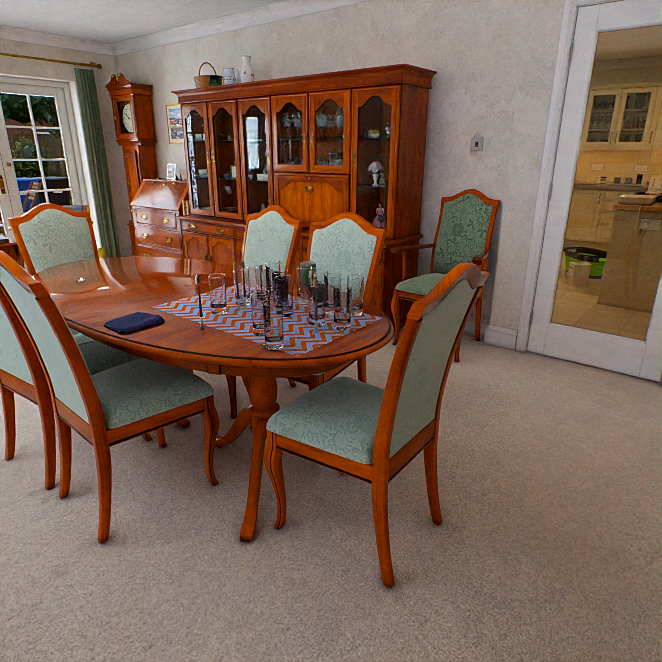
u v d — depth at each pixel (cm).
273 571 167.3
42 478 214.5
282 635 145.2
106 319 184.0
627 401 281.5
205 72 494.6
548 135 303.9
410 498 202.5
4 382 214.5
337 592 159.3
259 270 185.1
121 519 190.7
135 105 543.8
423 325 130.7
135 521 189.7
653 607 154.3
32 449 235.2
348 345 159.8
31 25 484.4
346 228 244.6
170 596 157.8
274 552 175.2
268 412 202.7
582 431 251.3
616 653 140.2
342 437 157.2
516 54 314.8
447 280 129.8
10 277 152.8
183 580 163.7
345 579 164.2
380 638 144.3
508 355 344.7
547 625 148.4
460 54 336.3
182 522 189.2
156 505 198.3
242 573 166.4
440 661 137.9
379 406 170.7
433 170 370.5
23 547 177.2
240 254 447.2
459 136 351.5
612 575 165.9
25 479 213.8
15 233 272.5
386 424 142.7
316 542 179.7
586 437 246.0
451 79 344.5
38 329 165.9
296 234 266.3
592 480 213.8
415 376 145.3
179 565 169.6
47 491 206.3
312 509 196.2
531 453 232.9
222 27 463.2
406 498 202.5
